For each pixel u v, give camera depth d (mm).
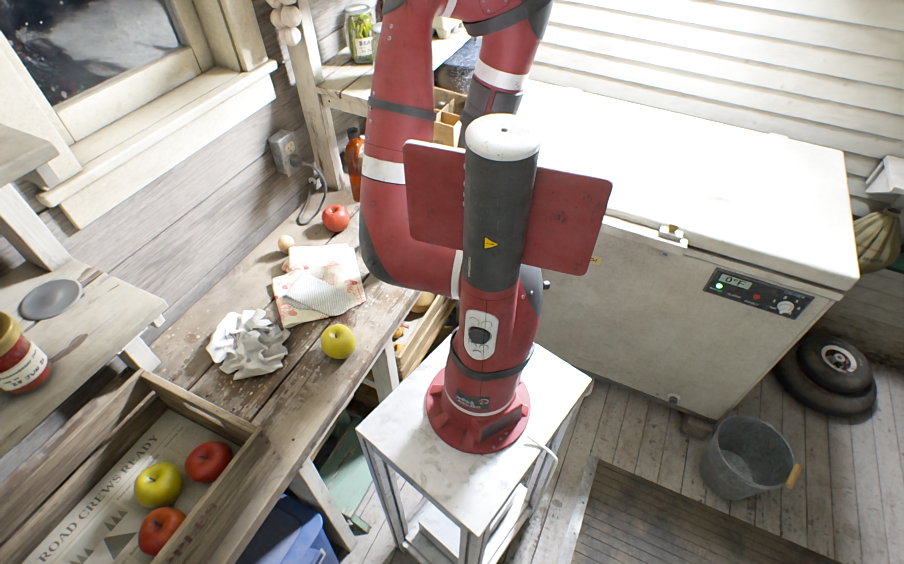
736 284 1340
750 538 1641
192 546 741
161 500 811
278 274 1223
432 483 856
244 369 999
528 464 882
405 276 756
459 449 892
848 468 1813
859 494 1750
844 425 1928
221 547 811
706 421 1831
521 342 760
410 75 668
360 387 1743
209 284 1223
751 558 1600
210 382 1016
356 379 1046
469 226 577
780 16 1455
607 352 1789
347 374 1036
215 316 1131
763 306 1354
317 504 1220
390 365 1344
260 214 1309
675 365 1680
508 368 777
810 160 1510
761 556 1607
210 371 1034
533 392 980
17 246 754
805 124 1623
